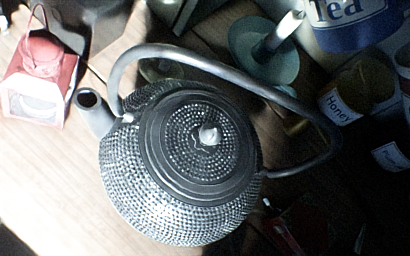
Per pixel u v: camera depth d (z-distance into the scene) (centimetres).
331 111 49.7
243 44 51.5
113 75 24.2
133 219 29.0
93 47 39.2
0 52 37.1
